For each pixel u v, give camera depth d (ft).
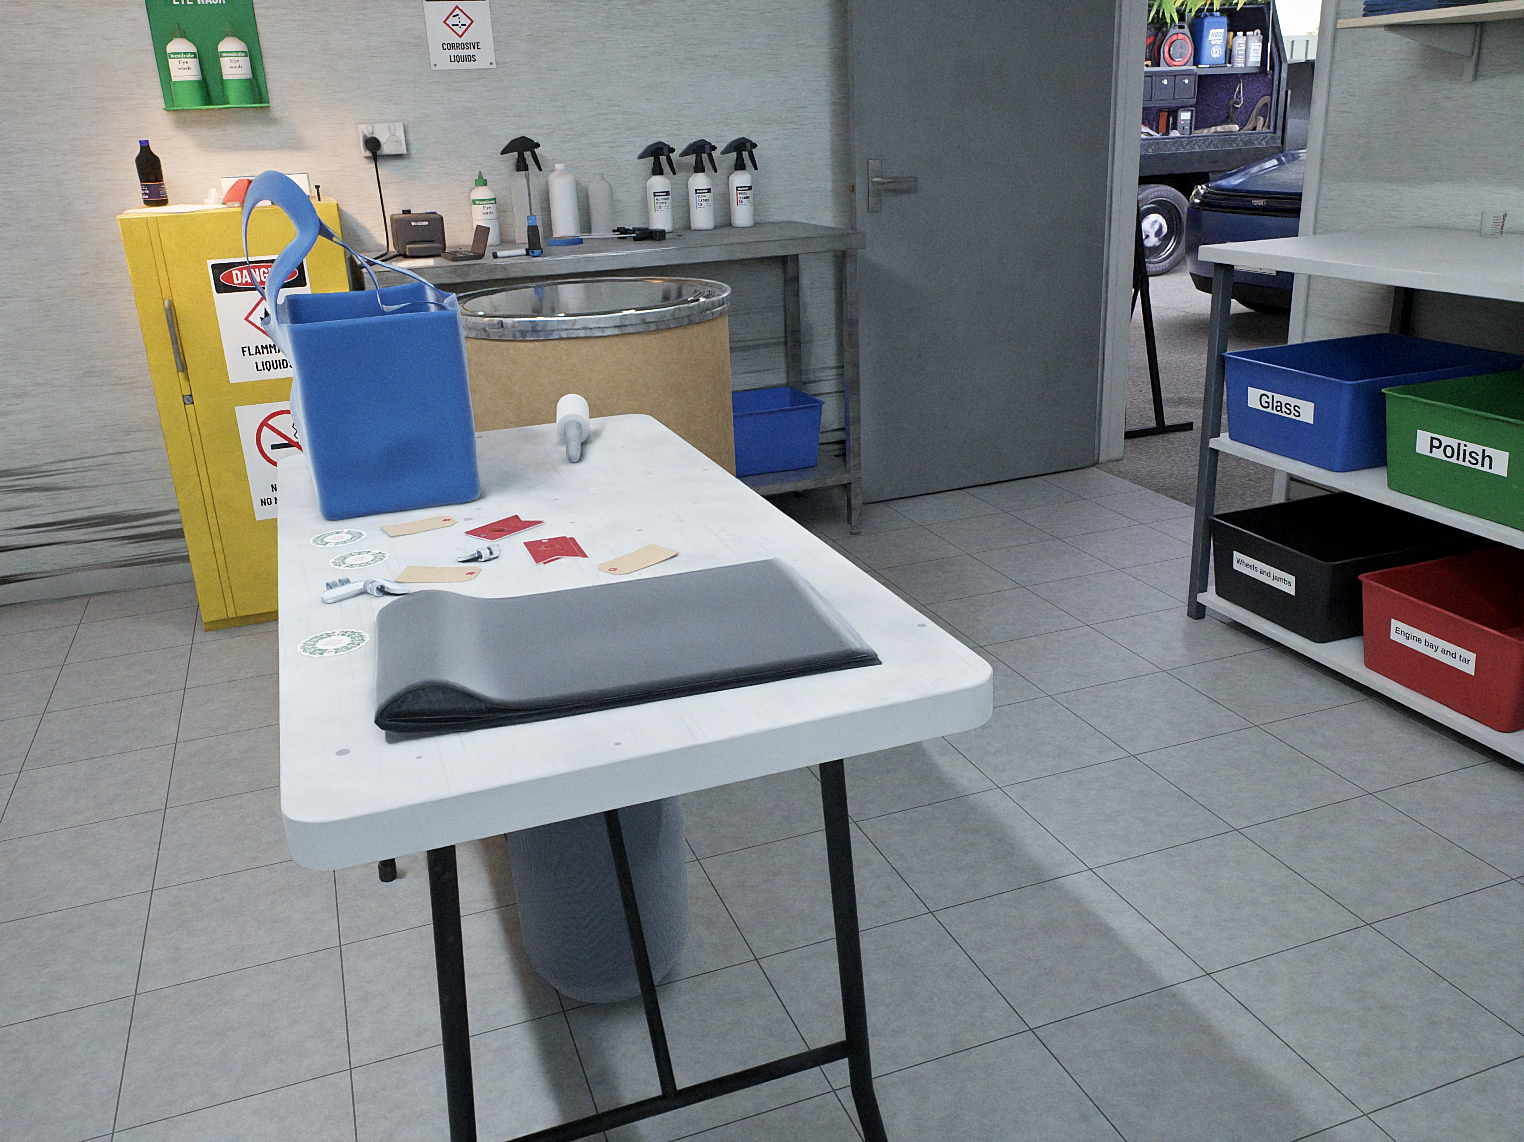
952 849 7.180
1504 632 9.077
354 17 11.184
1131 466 14.513
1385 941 6.236
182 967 6.466
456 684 3.460
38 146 10.659
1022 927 6.471
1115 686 9.084
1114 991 5.975
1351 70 10.213
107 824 7.866
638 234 11.613
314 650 4.046
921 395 13.362
